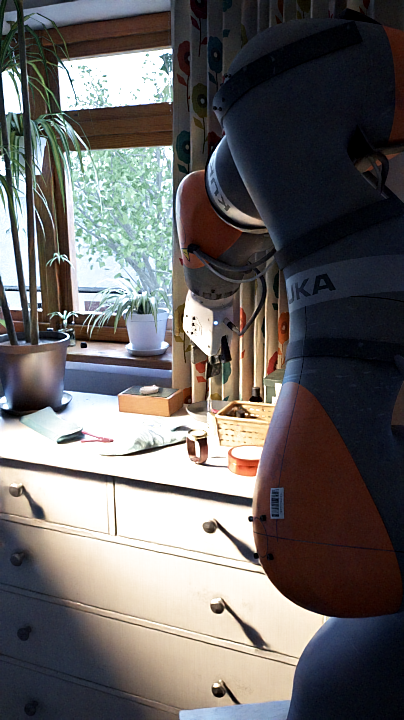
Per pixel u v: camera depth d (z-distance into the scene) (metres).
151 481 1.341
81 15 1.920
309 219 0.584
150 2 1.810
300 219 0.589
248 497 1.261
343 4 1.495
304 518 0.540
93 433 1.570
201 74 1.644
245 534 1.300
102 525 1.436
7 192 1.551
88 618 1.514
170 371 2.018
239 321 1.759
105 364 2.001
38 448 1.476
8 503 1.532
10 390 1.707
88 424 1.637
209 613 1.377
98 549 1.456
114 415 1.706
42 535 1.512
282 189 0.590
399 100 0.603
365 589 0.536
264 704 0.866
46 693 1.625
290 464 0.557
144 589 1.430
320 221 0.580
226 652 1.382
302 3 1.497
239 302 1.748
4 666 1.663
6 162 1.695
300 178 0.579
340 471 0.538
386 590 0.538
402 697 0.587
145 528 1.393
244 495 1.263
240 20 1.599
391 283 0.569
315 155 0.576
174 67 1.624
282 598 1.299
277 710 0.855
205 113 1.674
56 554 1.508
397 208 0.595
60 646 1.569
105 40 1.995
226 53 1.575
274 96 0.578
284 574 0.554
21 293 1.758
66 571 1.508
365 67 0.586
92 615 1.507
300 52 0.576
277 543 0.554
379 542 0.528
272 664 1.343
